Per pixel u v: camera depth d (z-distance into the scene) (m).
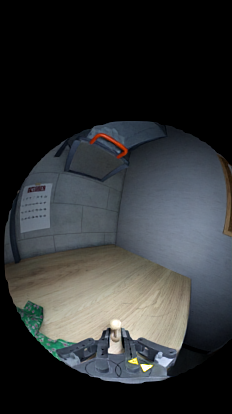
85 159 0.116
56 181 0.202
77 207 0.382
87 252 0.445
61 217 0.327
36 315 0.051
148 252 0.539
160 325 0.125
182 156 0.207
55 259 0.285
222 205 0.185
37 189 0.133
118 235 0.728
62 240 0.378
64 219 0.346
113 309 0.156
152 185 0.410
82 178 0.311
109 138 0.055
